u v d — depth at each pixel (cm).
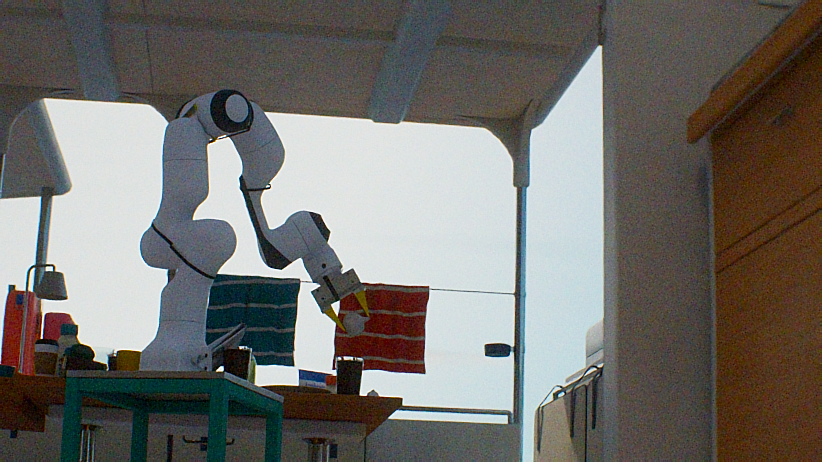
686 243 174.8
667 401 169.7
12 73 504.1
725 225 165.5
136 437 335.5
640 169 176.3
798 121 144.6
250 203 343.1
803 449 137.6
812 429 135.8
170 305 317.3
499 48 463.9
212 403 293.6
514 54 467.7
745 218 158.9
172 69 497.9
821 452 133.1
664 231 174.8
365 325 514.2
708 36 182.1
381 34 458.3
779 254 147.9
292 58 484.7
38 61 491.6
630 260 173.3
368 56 481.0
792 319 143.1
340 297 354.4
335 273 354.1
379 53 477.9
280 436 329.0
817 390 135.3
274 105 533.8
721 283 165.7
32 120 553.8
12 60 490.8
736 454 156.4
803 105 143.4
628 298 172.1
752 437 151.9
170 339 311.4
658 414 169.1
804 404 138.3
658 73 179.8
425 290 521.4
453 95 517.0
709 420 169.8
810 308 138.6
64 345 359.8
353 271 353.5
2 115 512.7
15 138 582.0
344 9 441.4
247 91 519.1
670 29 181.6
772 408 146.8
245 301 511.5
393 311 518.6
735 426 157.4
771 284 149.7
